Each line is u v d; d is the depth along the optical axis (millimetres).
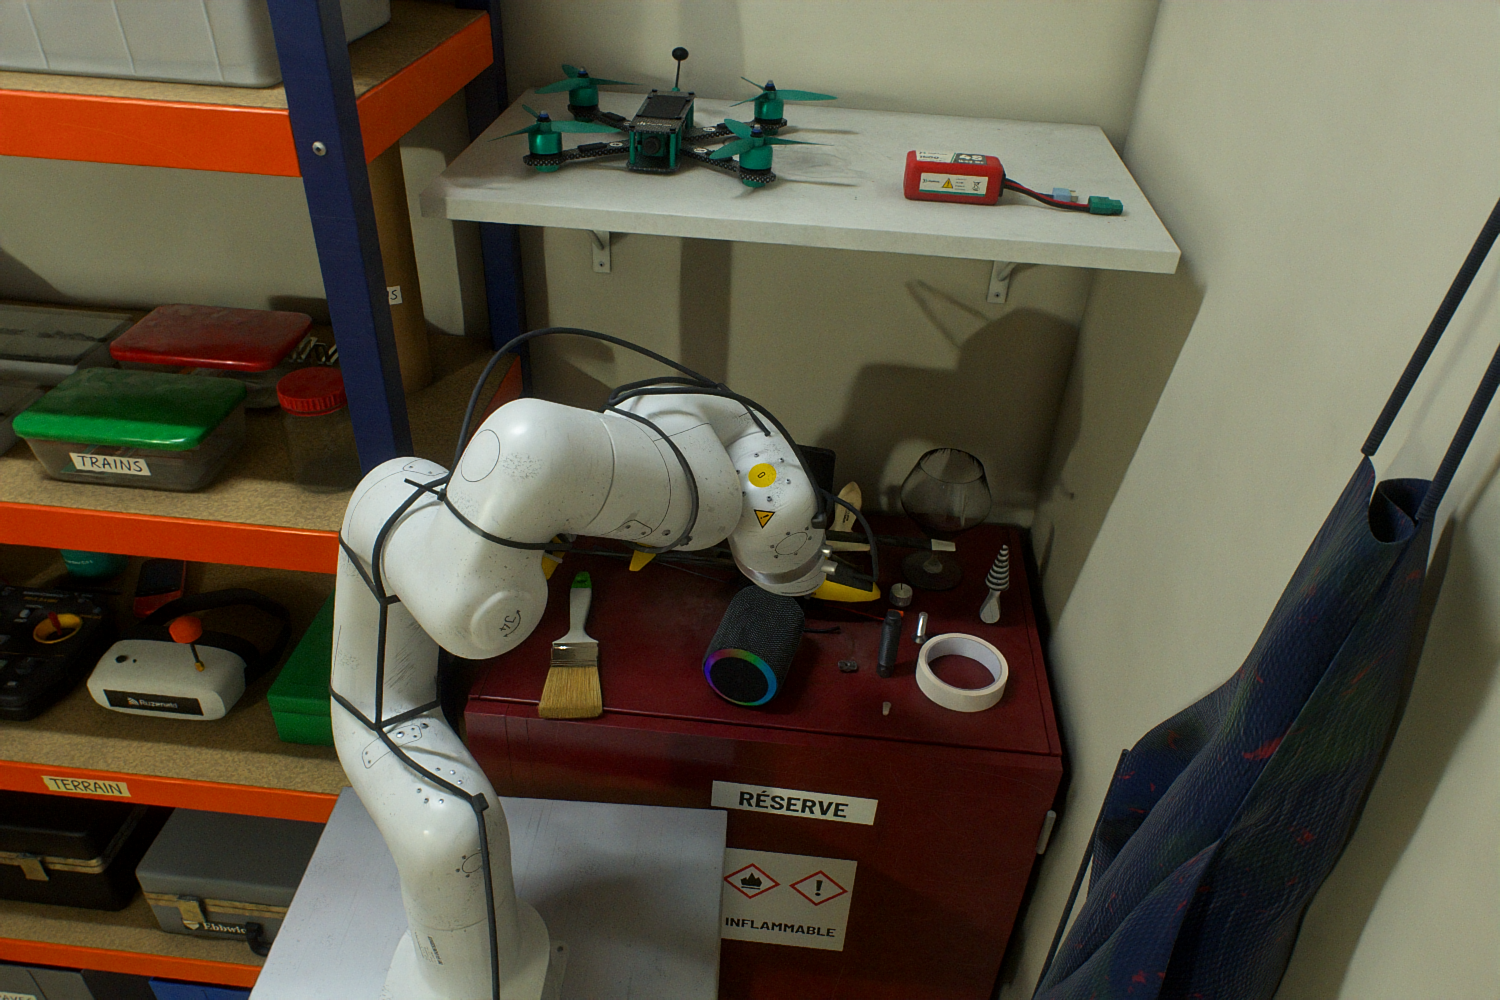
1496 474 461
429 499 664
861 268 1186
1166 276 919
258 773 1178
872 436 1310
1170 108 948
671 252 1195
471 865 720
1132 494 960
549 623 1165
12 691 1201
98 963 1406
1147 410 939
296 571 1465
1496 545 456
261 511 962
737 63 1072
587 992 902
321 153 738
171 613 1368
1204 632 767
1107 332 1088
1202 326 824
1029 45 1038
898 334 1228
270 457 1034
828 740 1048
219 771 1178
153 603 1381
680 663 1123
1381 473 552
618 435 650
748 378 1279
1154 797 760
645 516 669
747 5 1040
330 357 1205
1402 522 449
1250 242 746
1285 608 481
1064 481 1211
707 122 1024
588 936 944
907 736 1053
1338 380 605
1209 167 839
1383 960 512
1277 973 589
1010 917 1170
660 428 695
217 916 1377
